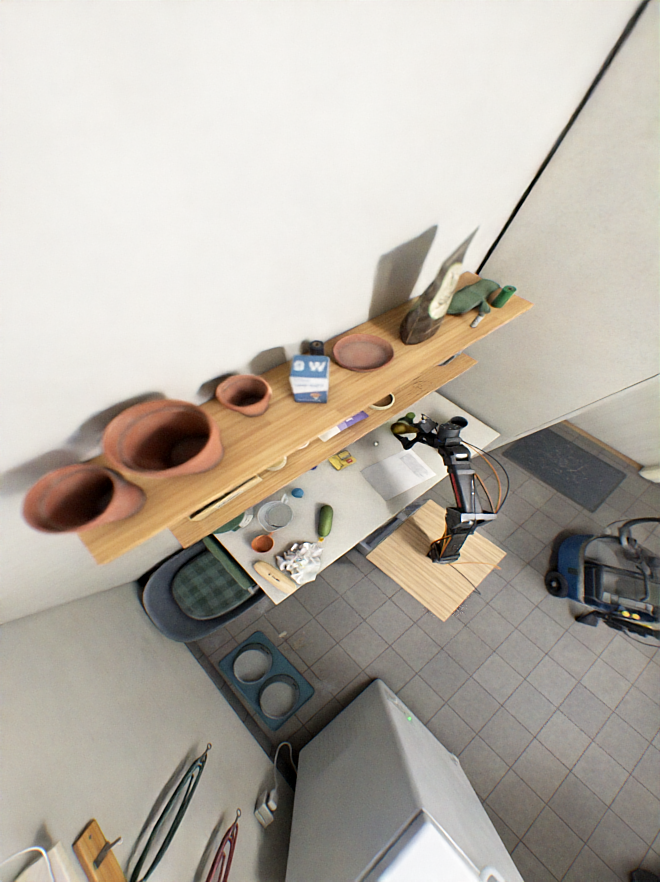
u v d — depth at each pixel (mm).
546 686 1574
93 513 473
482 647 1647
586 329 762
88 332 342
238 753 1266
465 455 861
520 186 619
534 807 1369
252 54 234
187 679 1383
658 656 1647
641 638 1684
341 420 588
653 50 425
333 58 265
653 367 721
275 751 1420
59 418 420
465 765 1428
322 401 592
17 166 212
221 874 851
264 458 544
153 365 440
